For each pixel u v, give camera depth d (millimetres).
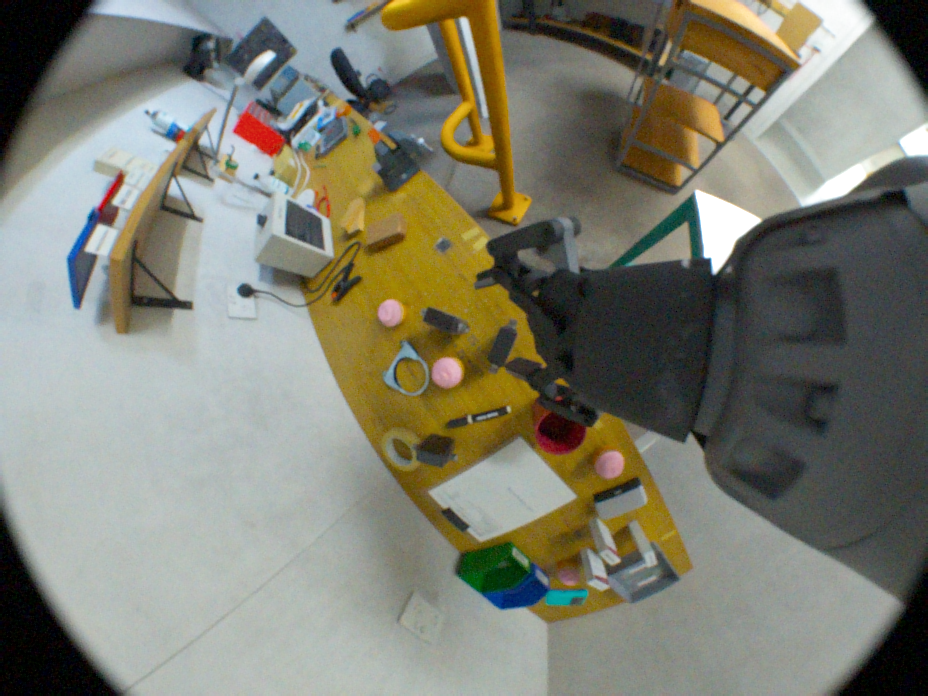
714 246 276
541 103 1054
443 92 1273
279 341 374
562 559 323
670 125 616
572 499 327
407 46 1072
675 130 611
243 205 391
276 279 444
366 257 453
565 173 1031
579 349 70
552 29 975
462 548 384
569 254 87
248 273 354
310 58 704
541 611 320
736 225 251
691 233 322
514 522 353
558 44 977
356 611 140
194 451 119
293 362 384
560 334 106
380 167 374
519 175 1102
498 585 300
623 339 54
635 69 804
